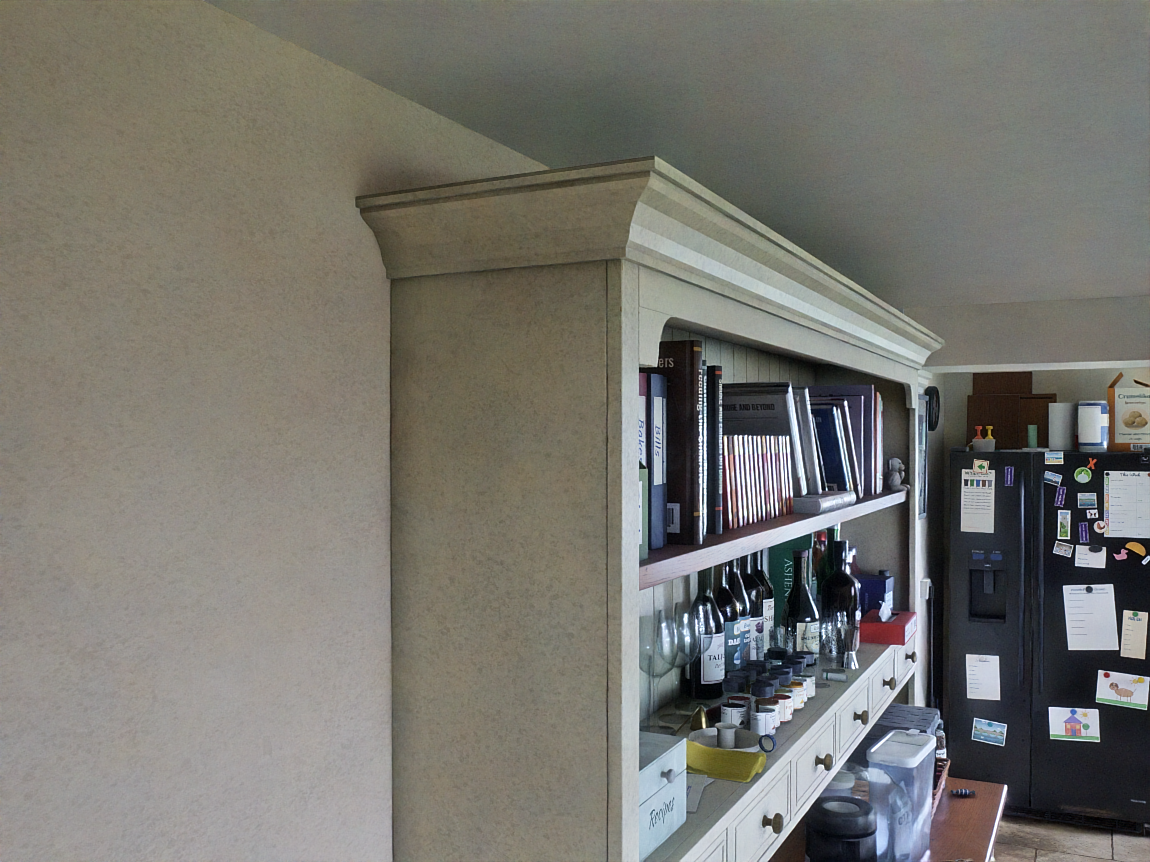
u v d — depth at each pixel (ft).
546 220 3.537
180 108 3.036
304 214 3.521
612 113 4.243
